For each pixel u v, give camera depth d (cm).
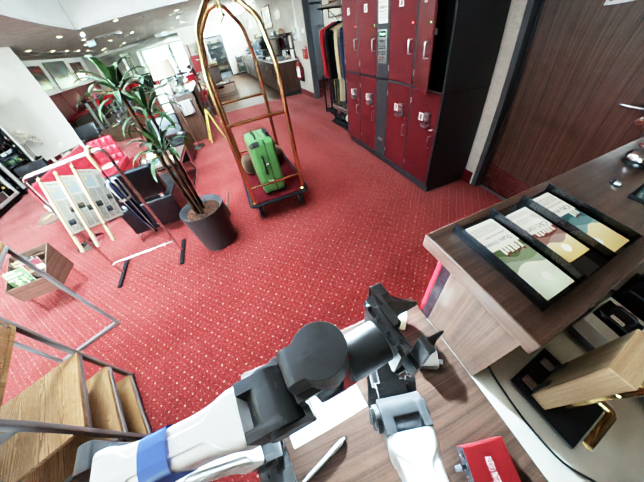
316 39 554.9
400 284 163.6
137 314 172.5
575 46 120.2
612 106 115.7
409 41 175.0
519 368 55.8
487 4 131.6
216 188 298.7
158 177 207.3
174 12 617.3
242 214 248.9
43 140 535.6
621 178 58.5
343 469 47.2
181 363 141.5
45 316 180.8
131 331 162.0
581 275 39.7
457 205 215.3
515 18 137.6
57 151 569.9
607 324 52.0
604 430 36.3
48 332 168.2
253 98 674.8
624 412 44.4
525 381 52.2
